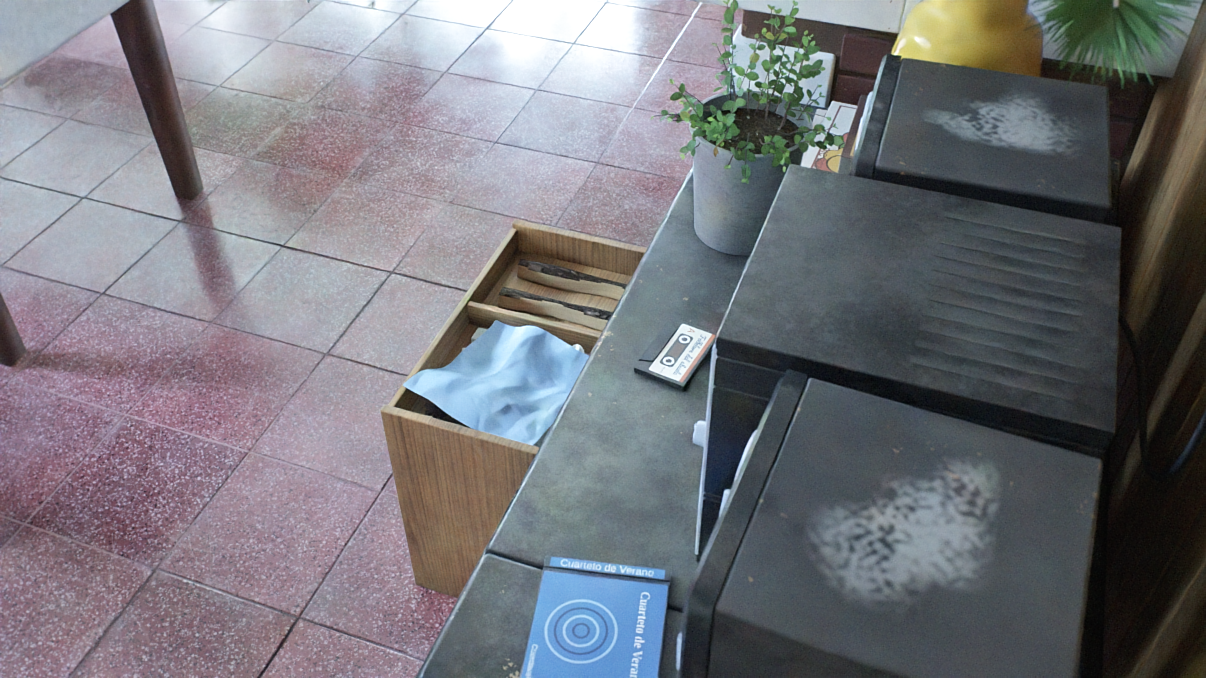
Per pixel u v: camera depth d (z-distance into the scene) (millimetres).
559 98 3241
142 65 2609
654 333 1334
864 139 1082
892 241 962
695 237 1473
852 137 1505
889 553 719
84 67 3396
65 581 2004
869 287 916
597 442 1204
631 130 3110
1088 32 759
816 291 913
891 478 765
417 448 1712
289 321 2523
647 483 1161
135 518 2109
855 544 724
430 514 1821
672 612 1046
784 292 912
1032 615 683
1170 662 863
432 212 2829
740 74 1264
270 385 2371
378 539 2068
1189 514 909
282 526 2093
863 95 1586
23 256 2706
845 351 860
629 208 2836
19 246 2736
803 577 705
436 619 1940
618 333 1334
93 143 3079
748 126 1406
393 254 2702
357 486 2163
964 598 693
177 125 2747
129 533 2083
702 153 1366
